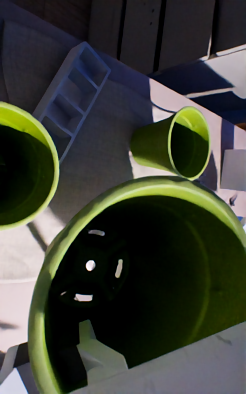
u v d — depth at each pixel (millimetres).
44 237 408
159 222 175
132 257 228
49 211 409
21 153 314
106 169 472
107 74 407
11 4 338
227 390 67
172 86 1053
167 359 81
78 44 408
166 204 150
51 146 277
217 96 1098
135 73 491
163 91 547
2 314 379
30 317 94
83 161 439
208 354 79
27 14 353
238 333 84
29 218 271
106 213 175
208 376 72
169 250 189
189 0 854
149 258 210
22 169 323
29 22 356
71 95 406
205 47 805
